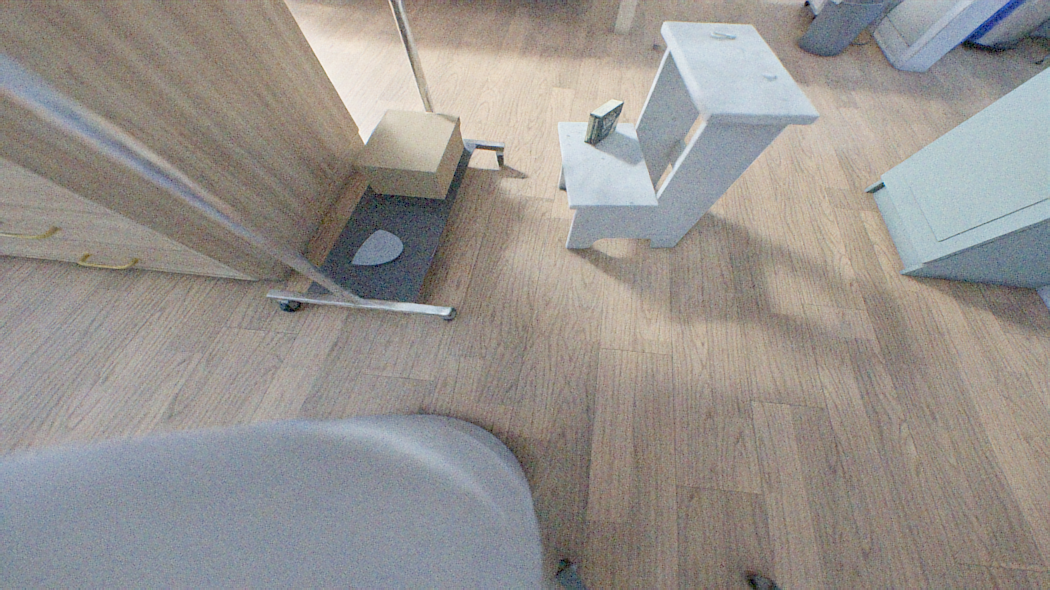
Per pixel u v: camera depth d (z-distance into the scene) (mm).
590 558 633
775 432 760
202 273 784
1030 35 1834
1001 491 724
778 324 894
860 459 741
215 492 137
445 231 988
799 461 733
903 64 1562
